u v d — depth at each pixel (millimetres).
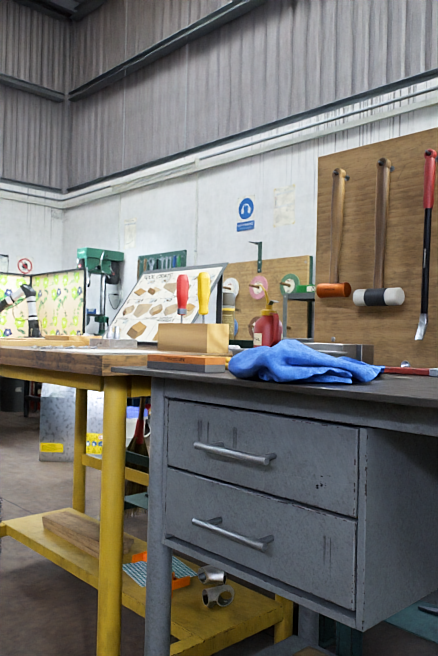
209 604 1509
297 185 4397
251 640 1688
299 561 833
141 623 1771
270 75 4811
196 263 5204
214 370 999
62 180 7132
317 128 4275
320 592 806
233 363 836
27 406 5920
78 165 7013
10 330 5847
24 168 6783
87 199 6509
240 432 923
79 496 2346
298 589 856
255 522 896
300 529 833
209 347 1396
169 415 1052
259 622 1494
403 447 824
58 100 7016
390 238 1348
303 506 833
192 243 5250
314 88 4481
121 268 6050
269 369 778
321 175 1493
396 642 1698
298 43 4607
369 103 3965
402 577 825
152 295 2034
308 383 809
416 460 849
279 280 4417
